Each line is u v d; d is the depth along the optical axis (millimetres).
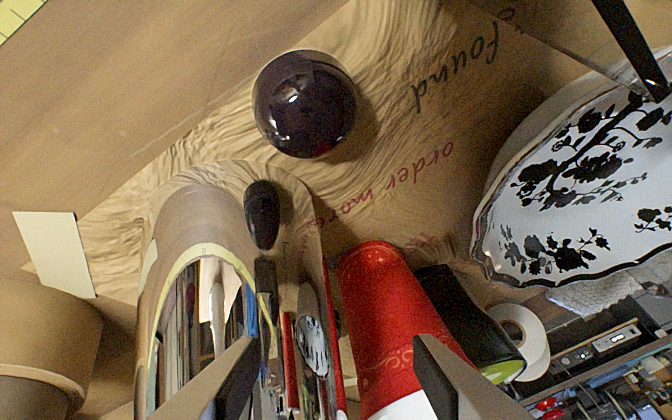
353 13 148
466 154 223
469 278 341
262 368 116
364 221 242
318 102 143
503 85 194
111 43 133
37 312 194
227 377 76
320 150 157
